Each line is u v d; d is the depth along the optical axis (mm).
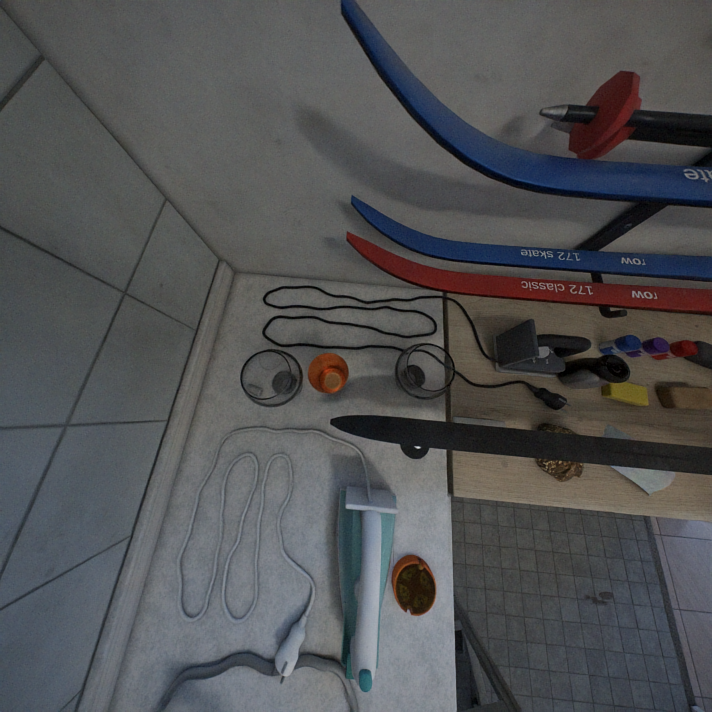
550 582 1128
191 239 442
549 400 471
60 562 281
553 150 265
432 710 352
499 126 248
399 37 197
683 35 182
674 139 200
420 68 213
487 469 453
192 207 394
